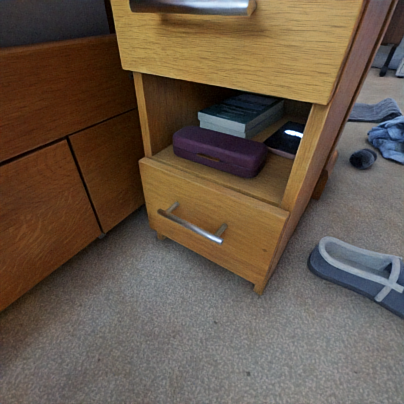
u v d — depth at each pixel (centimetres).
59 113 37.0
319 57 20.1
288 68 21.8
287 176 38.0
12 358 39.4
